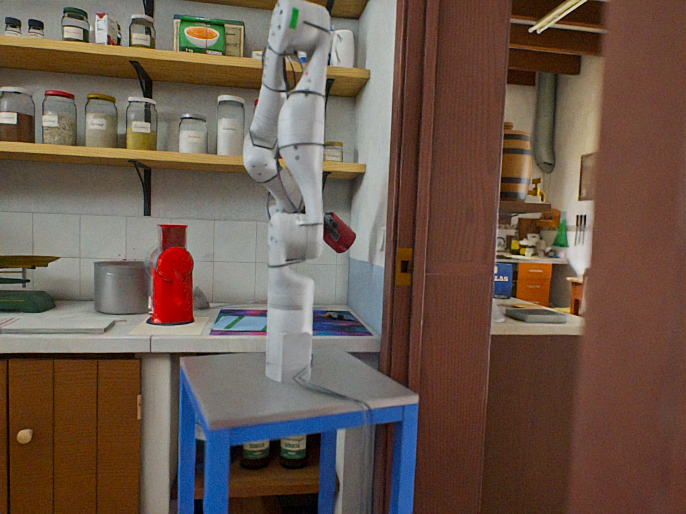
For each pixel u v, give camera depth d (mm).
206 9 1720
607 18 380
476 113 1219
